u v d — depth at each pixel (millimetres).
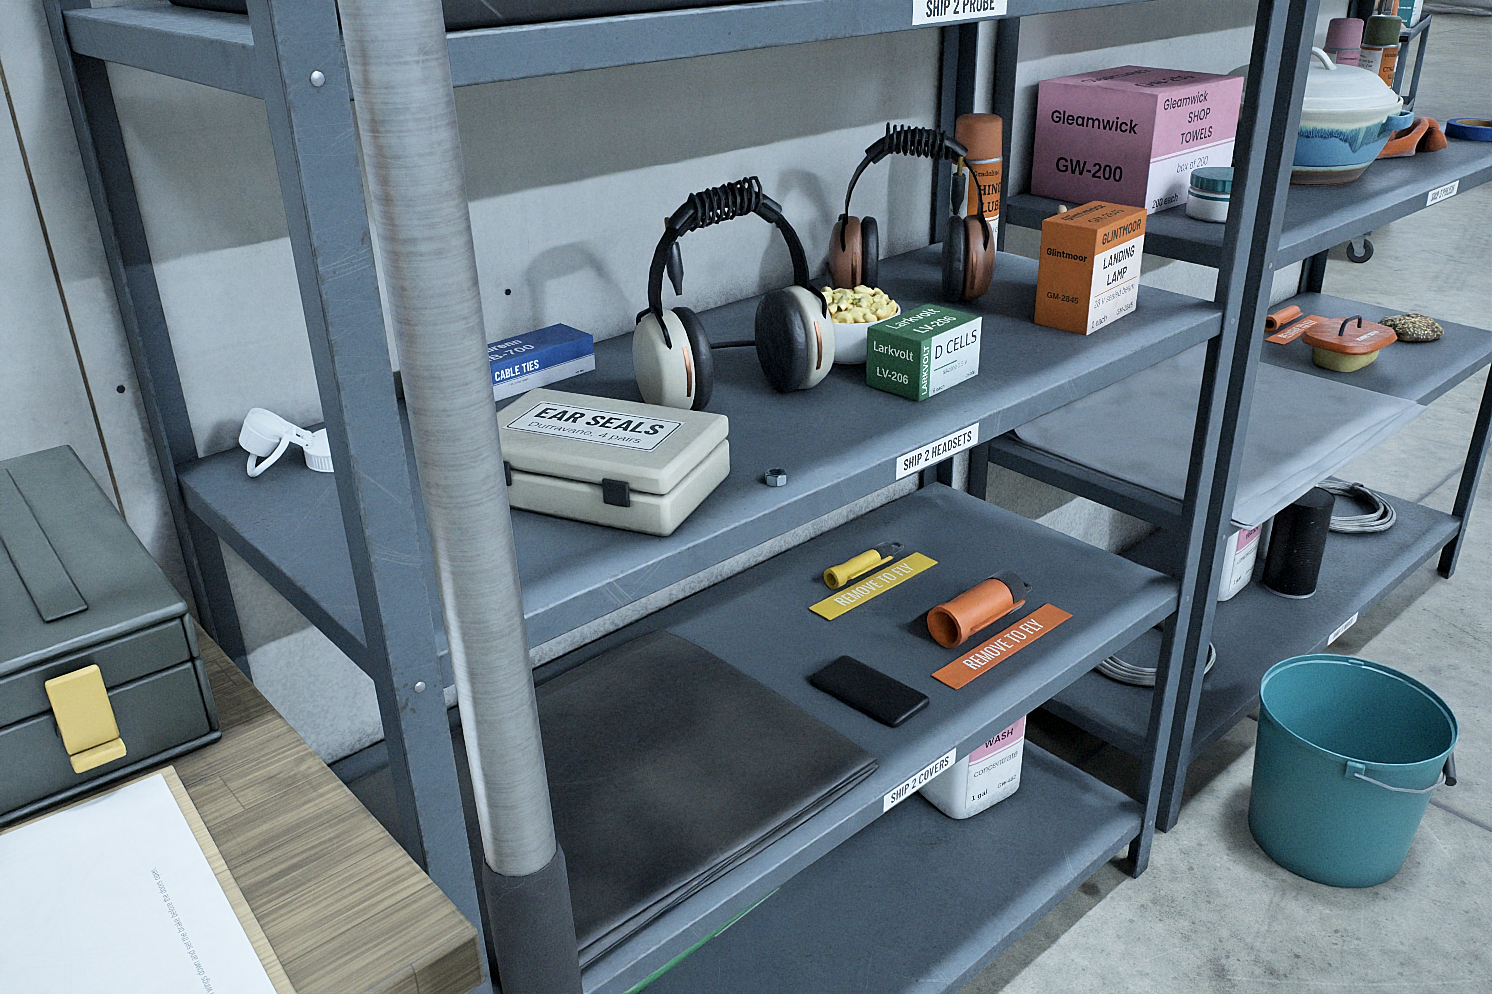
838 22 901
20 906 624
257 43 653
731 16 832
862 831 1814
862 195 1659
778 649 1545
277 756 740
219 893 631
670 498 971
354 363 721
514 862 511
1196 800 2036
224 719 775
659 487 959
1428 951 1735
